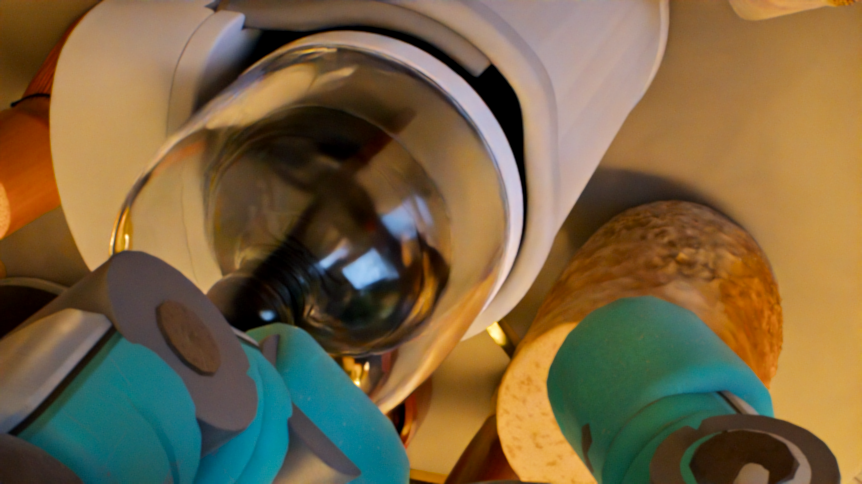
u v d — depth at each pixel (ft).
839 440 1.382
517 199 0.771
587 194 1.308
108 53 0.765
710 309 1.089
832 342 1.323
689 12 1.183
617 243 1.172
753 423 0.517
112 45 0.764
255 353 0.485
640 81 1.086
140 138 0.789
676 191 1.280
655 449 0.520
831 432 1.380
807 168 1.232
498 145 0.750
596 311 0.597
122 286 0.419
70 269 1.539
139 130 0.786
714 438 0.505
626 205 1.303
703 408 0.530
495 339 1.407
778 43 1.177
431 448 1.538
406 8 0.750
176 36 0.757
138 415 0.379
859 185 1.227
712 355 0.553
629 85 1.024
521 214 0.783
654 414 0.532
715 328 1.076
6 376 0.353
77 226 0.838
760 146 1.233
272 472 0.480
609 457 0.543
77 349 0.379
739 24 1.177
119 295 0.414
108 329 0.400
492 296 0.797
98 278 0.416
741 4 1.046
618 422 0.547
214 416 0.426
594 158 0.935
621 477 0.535
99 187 0.817
